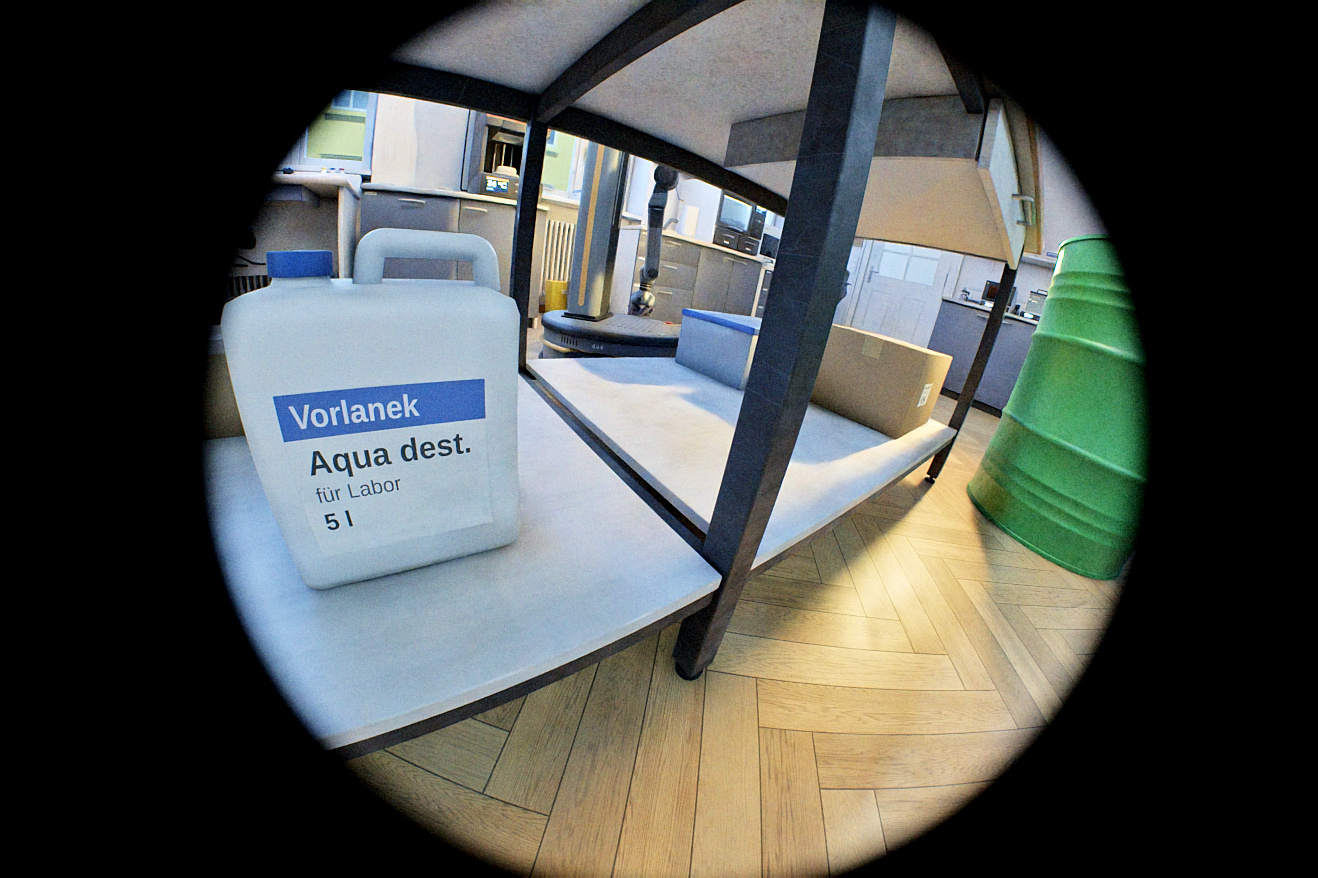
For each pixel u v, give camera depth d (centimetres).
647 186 295.8
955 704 40.1
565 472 45.1
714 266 294.8
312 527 19.4
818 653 48.2
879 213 75.4
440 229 171.1
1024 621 55.7
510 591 27.1
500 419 25.8
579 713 35.8
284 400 16.1
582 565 31.5
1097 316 64.9
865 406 86.4
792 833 26.1
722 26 35.2
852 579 64.3
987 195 42.6
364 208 142.7
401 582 24.9
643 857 23.3
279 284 16.7
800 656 47.5
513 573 28.9
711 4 25.9
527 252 75.0
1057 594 63.7
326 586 21.4
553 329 119.3
